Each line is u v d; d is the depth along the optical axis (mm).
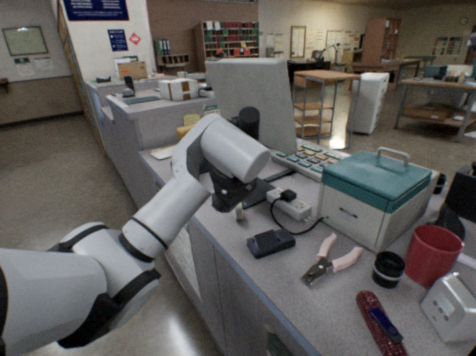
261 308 563
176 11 4864
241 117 387
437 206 702
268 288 493
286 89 558
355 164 614
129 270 308
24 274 178
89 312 253
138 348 1216
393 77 8125
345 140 3720
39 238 2020
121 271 303
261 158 366
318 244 595
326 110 5485
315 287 489
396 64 7051
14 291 161
